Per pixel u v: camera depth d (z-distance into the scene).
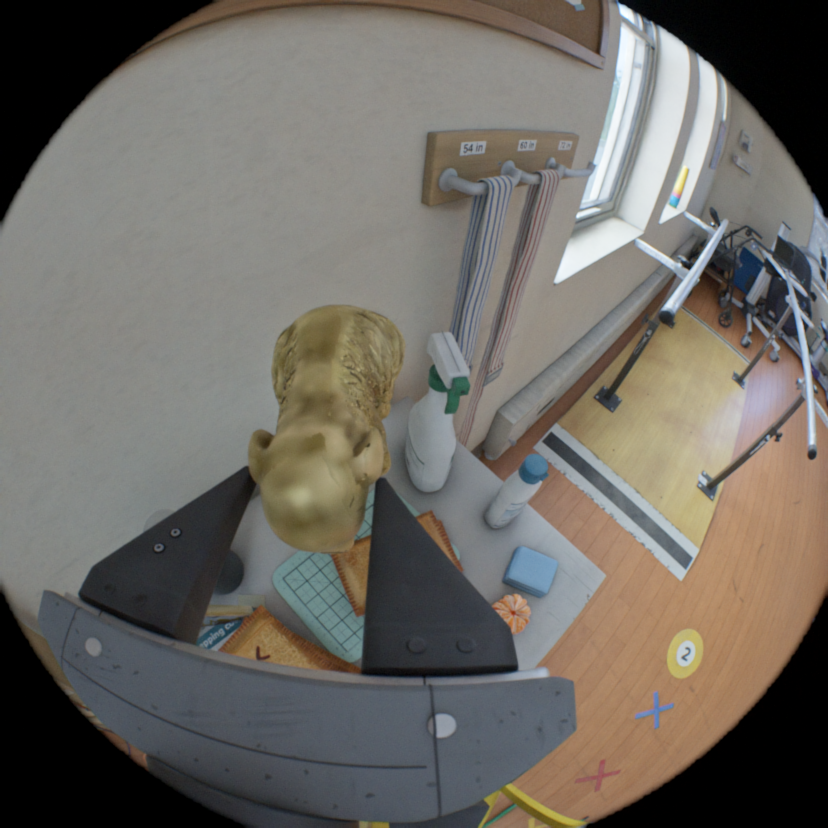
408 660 0.074
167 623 0.071
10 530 0.219
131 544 0.089
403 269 0.500
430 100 0.325
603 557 1.287
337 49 0.219
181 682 0.053
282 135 0.259
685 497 1.418
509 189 0.414
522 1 0.235
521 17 0.256
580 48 0.344
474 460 0.632
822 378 2.193
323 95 0.252
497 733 0.054
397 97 0.299
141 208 0.214
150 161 0.192
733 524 1.363
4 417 0.186
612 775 0.692
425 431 0.490
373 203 0.386
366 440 0.132
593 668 1.016
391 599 0.090
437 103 0.334
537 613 0.477
